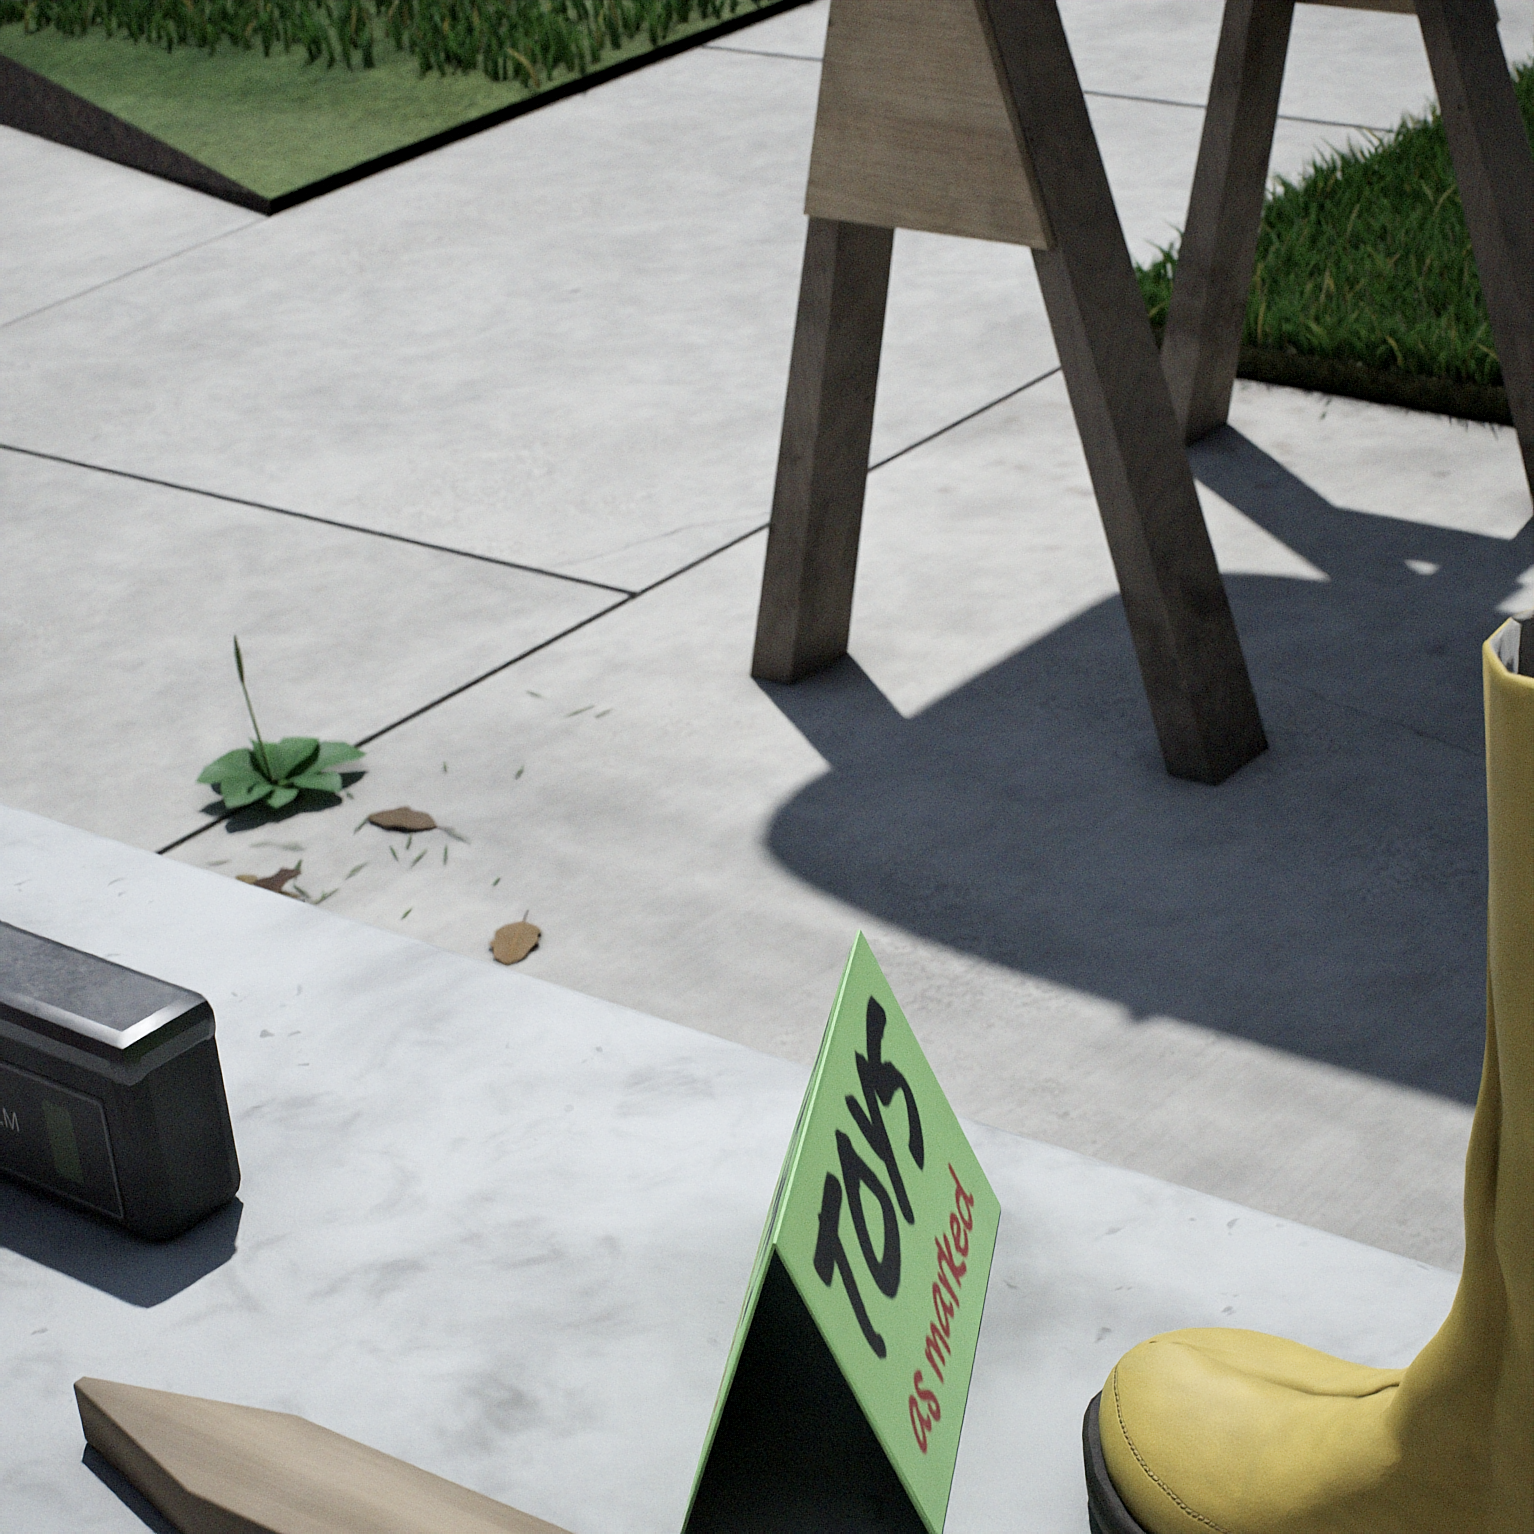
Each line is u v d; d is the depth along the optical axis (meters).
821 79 2.878
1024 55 2.793
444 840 2.970
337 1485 0.904
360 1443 0.919
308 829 3.012
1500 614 3.171
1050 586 3.314
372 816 3.016
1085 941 2.722
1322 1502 0.826
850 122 2.877
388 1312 1.006
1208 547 2.932
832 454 3.074
